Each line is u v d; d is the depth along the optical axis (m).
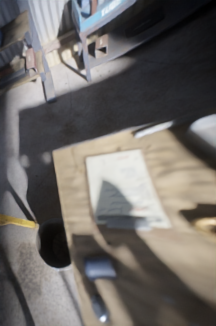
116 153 0.562
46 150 1.751
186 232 0.424
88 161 0.589
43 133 1.882
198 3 1.636
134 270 0.422
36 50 2.028
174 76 1.559
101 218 0.491
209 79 1.447
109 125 1.582
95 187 0.538
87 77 1.912
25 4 1.715
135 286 0.413
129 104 1.599
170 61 1.648
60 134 1.774
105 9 1.479
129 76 1.753
